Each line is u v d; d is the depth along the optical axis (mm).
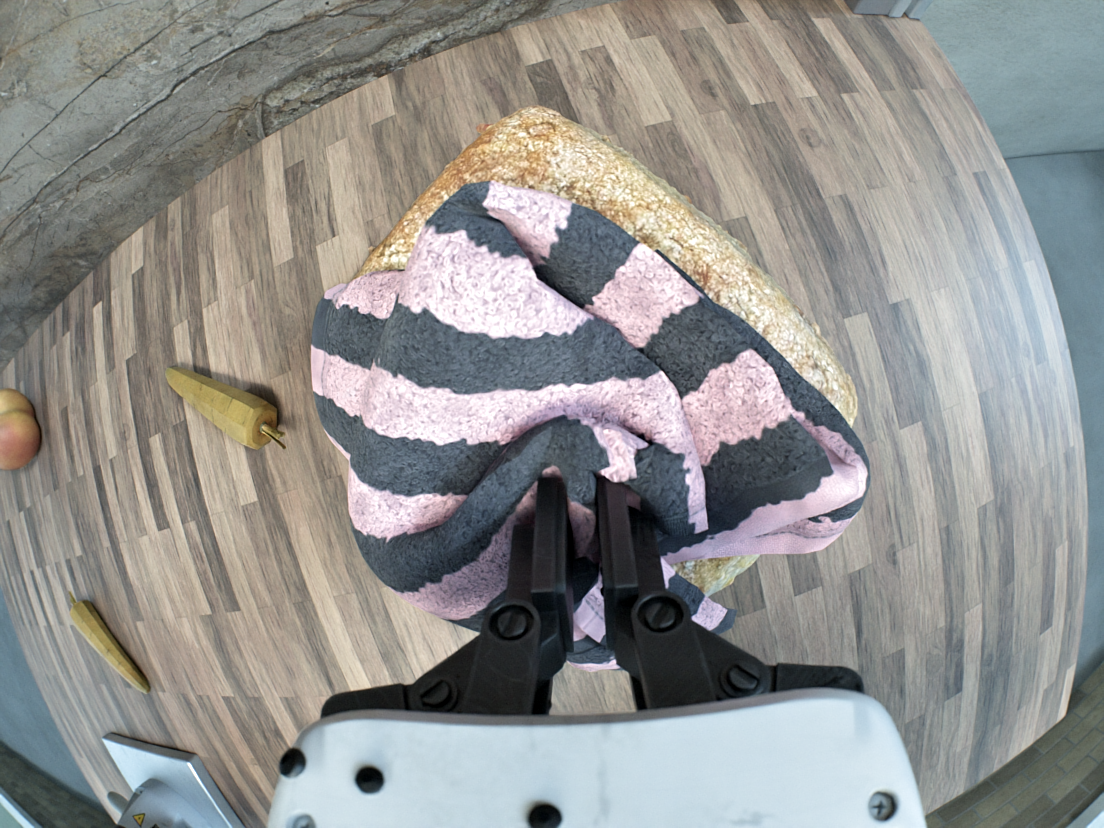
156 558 299
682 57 260
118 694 312
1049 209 888
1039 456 231
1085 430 874
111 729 318
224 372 290
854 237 249
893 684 242
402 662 275
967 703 232
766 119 254
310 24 206
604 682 262
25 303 278
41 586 329
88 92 151
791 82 252
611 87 265
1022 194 903
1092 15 208
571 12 268
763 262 255
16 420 278
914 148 243
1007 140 761
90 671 318
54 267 270
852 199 249
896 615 243
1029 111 586
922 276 244
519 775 54
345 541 279
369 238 279
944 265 242
